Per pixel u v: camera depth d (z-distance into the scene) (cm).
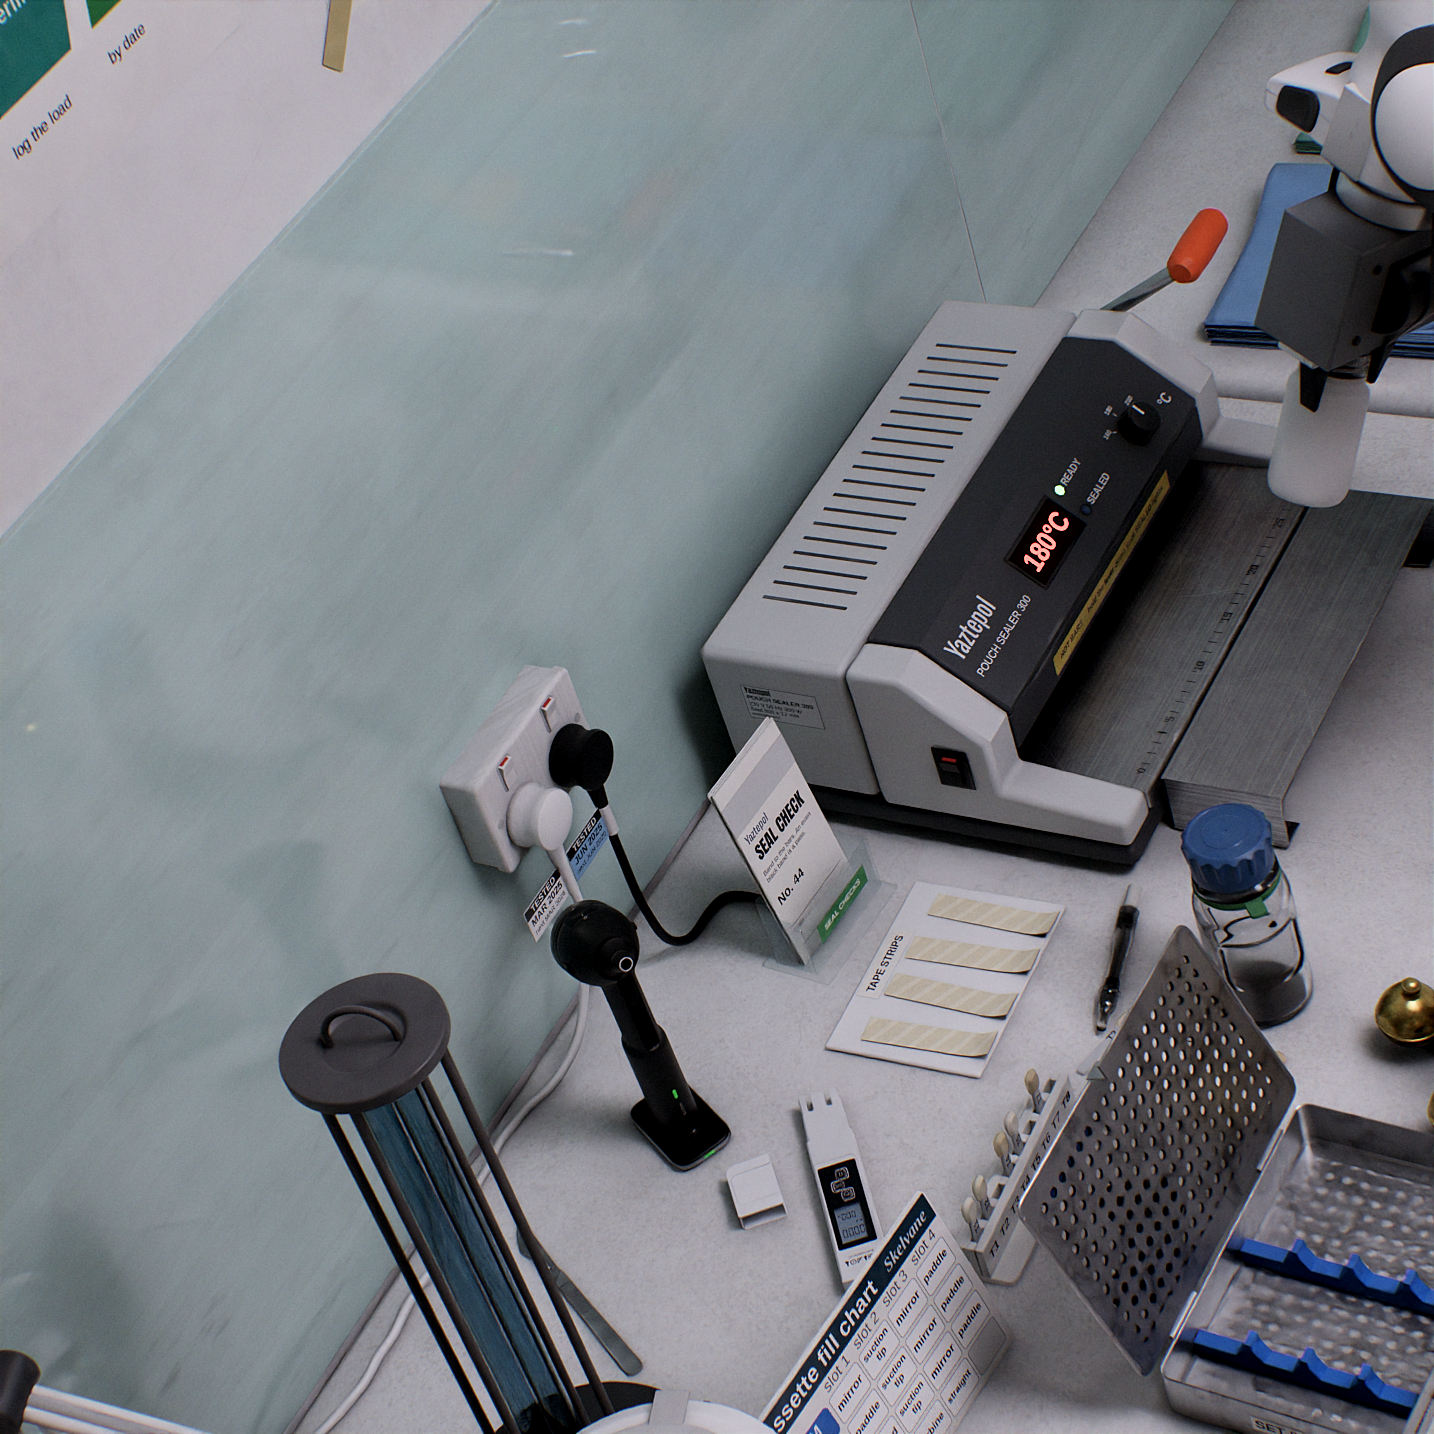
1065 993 200.2
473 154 188.0
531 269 194.8
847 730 209.2
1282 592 215.4
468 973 200.3
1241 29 278.4
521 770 196.7
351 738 186.2
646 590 211.7
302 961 185.3
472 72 186.7
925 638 205.9
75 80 159.2
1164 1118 176.4
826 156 223.7
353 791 187.1
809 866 207.4
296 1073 152.1
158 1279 178.2
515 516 197.3
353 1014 154.6
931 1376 176.6
